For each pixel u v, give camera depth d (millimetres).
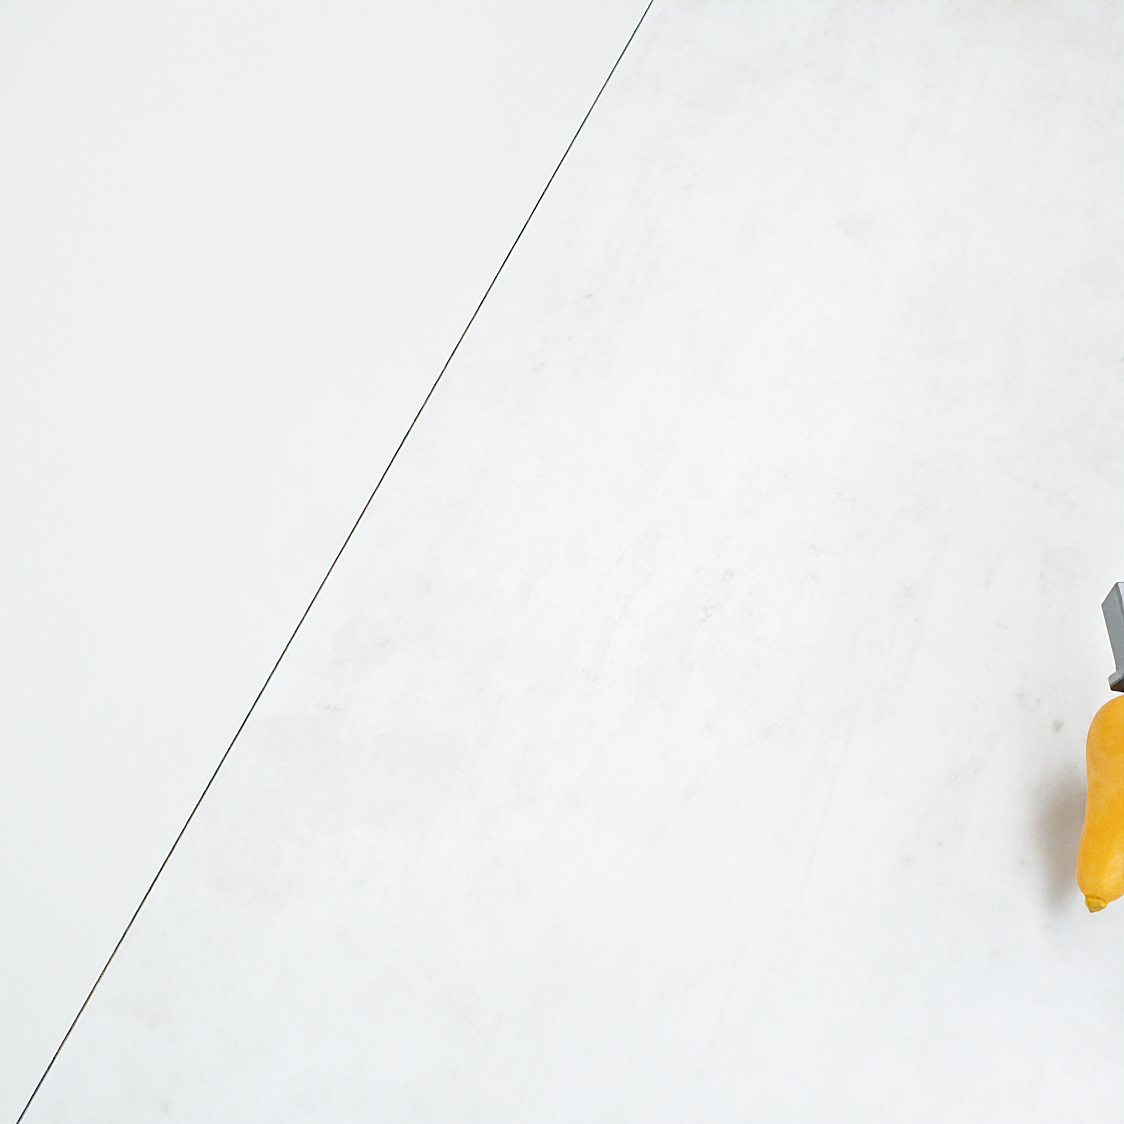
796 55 1661
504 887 1269
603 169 1600
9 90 894
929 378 1474
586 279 1539
